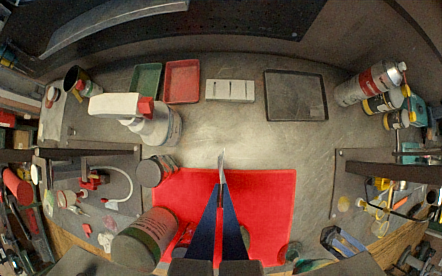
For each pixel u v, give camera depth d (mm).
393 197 367
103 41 276
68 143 367
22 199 73
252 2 214
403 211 358
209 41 367
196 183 366
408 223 1188
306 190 369
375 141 379
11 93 500
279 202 363
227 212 99
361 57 325
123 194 359
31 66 224
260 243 355
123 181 361
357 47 290
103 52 348
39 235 920
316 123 382
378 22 176
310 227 362
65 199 253
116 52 365
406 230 1178
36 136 1271
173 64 372
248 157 375
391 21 149
